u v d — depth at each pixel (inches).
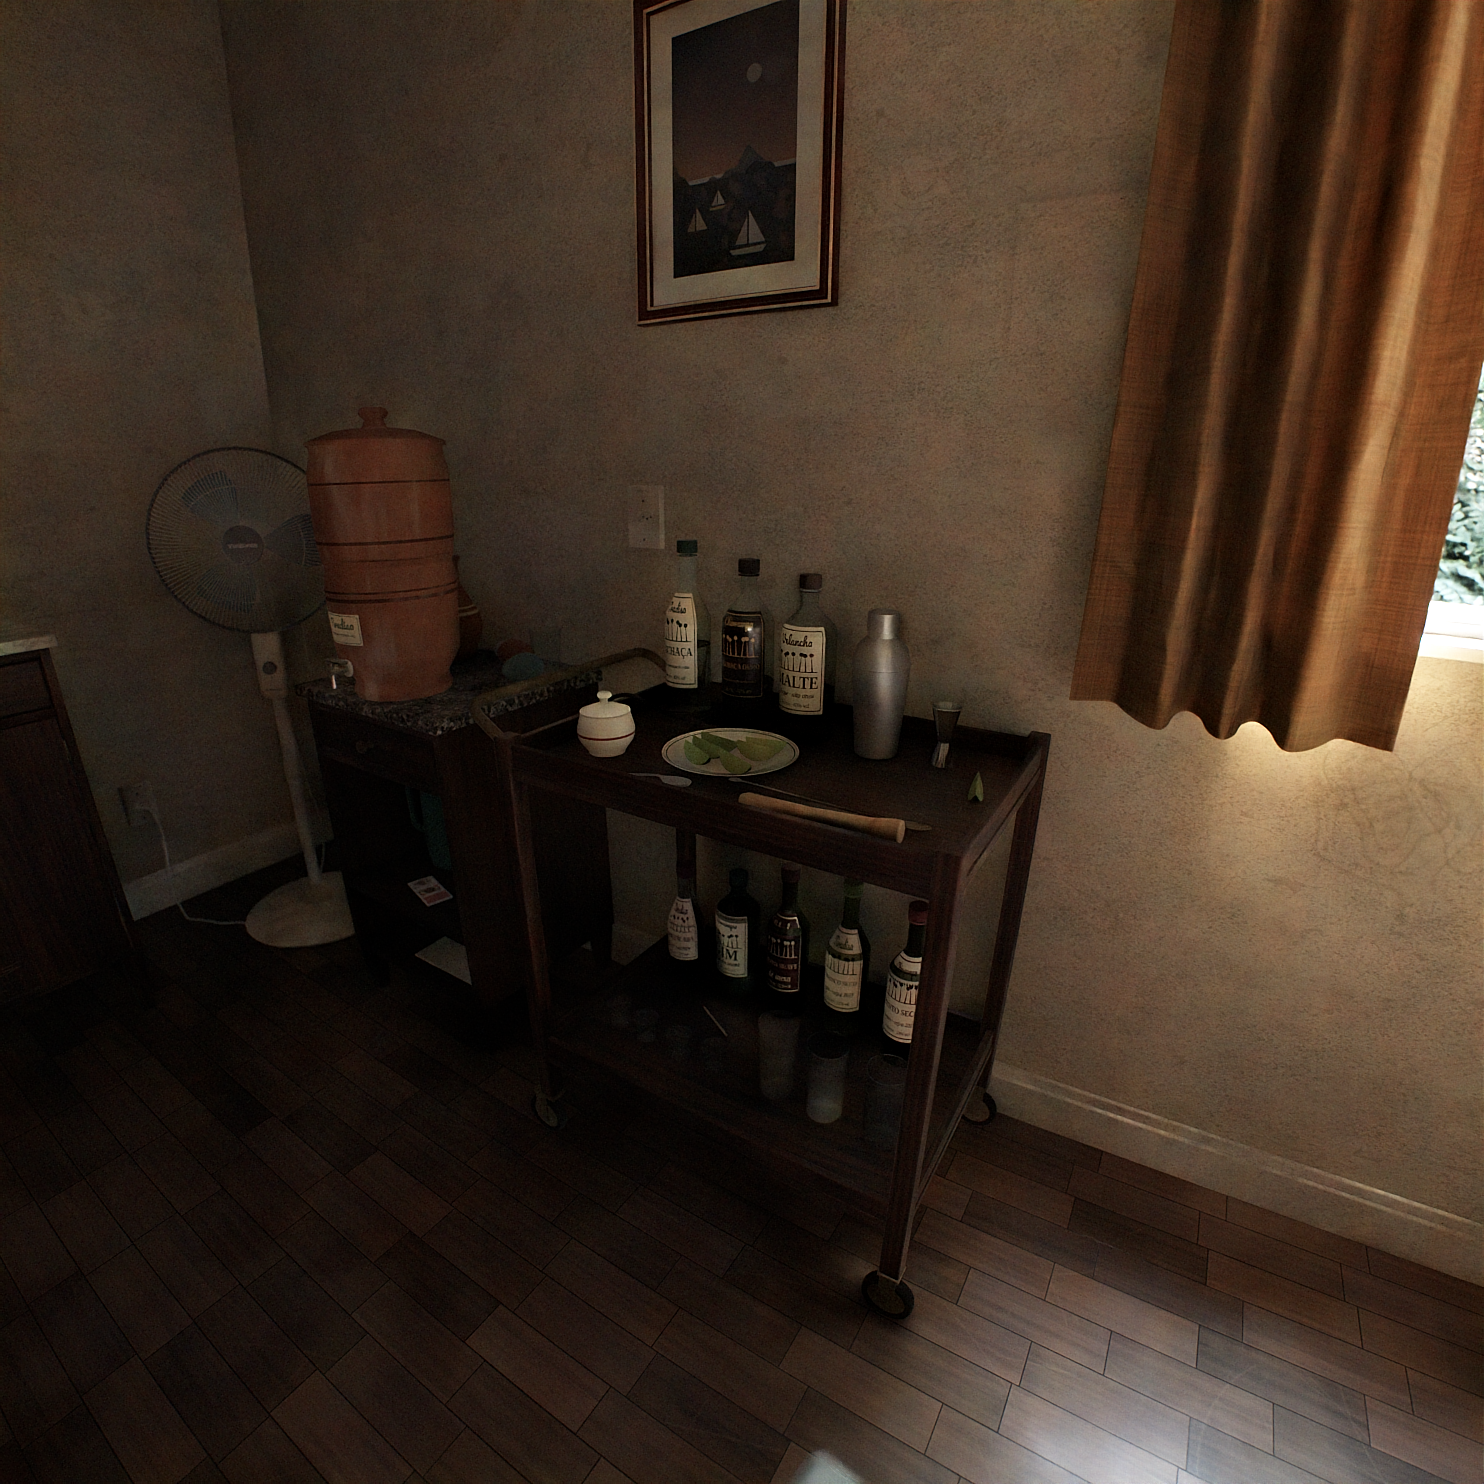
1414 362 29.57
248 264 72.65
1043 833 47.18
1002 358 40.27
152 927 74.19
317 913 75.33
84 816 55.54
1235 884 41.82
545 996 47.95
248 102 66.08
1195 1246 43.37
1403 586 31.91
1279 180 30.64
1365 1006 39.74
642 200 47.56
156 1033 59.50
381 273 63.08
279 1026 61.31
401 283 62.14
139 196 63.34
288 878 84.86
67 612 65.79
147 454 68.87
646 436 53.82
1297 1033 42.14
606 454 56.11
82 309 61.81
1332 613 31.16
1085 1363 37.19
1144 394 35.39
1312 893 39.73
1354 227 29.79
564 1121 51.60
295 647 86.18
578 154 49.73
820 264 43.10
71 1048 57.13
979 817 36.71
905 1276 42.29
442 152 55.75
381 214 61.07
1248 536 32.61
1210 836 41.86
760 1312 40.25
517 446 60.50
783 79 41.02
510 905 58.01
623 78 46.32
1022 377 40.04
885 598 48.18
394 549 48.47
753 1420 34.88
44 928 54.23
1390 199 26.60
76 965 56.55
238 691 81.31
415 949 63.97
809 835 32.88
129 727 72.24
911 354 42.73
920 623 47.46
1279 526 32.48
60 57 56.18
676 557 55.57
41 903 53.82
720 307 46.97
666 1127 53.14
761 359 47.57
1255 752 39.39
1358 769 36.92
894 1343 38.54
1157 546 35.68
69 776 54.20
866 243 42.01
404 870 64.66
